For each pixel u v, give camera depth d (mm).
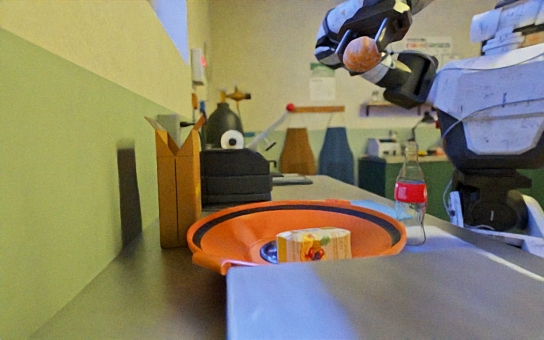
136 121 625
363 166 3123
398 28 461
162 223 525
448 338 156
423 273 225
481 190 811
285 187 1158
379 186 2793
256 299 194
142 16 691
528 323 177
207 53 2367
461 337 158
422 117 3059
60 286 348
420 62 874
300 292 202
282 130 3154
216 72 3043
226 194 879
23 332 307
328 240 388
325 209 584
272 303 189
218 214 543
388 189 2686
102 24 477
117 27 538
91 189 423
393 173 2681
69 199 366
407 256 258
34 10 330
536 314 186
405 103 915
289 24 3088
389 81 873
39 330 317
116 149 516
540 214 782
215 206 852
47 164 327
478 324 169
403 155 2795
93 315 328
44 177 322
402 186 505
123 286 391
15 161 285
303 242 373
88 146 418
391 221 459
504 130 749
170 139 609
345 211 559
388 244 398
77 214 384
